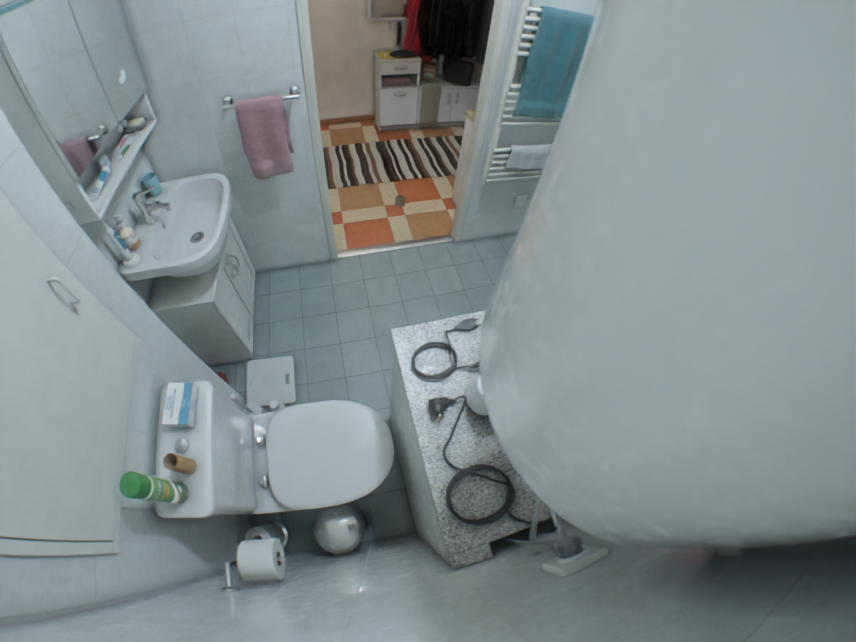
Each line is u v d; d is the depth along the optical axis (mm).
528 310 242
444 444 697
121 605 359
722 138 82
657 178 114
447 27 2518
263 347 1754
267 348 1752
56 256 509
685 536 142
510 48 1347
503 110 1517
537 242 235
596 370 166
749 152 74
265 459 1042
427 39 2645
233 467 841
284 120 1347
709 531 122
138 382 730
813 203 57
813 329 62
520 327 256
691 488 119
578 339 179
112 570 401
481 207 2120
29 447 333
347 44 2765
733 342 90
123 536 477
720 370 96
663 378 123
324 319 1894
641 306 131
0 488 251
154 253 1117
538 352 226
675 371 116
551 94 1455
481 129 1661
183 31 984
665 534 156
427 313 1951
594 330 164
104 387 577
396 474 1373
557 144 222
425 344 845
